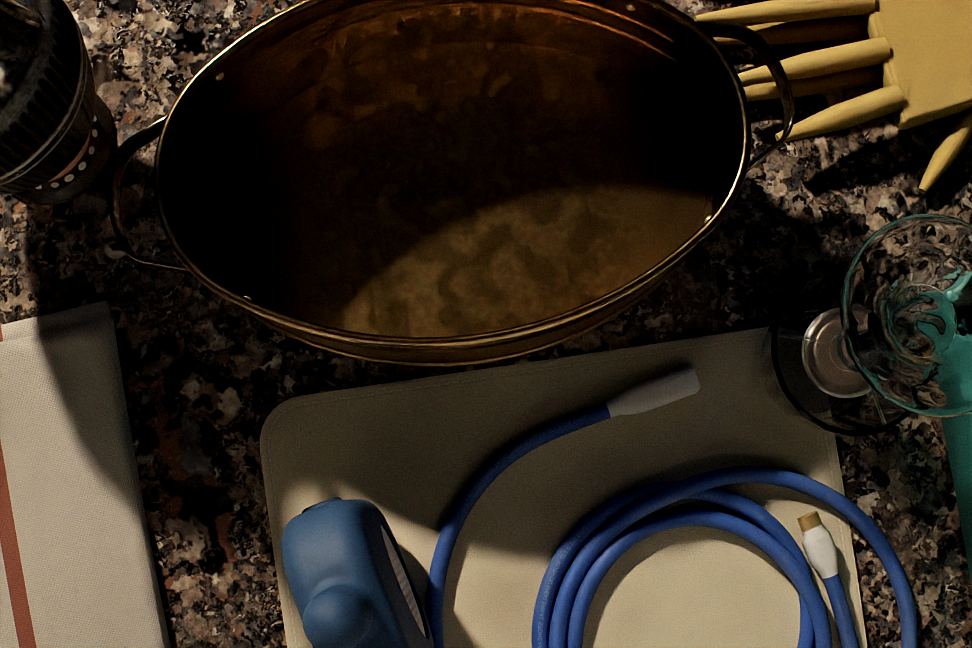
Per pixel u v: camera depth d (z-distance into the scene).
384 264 0.468
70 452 0.449
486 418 0.457
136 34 0.485
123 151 0.405
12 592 0.441
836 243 0.471
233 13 0.487
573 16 0.445
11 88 0.350
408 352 0.428
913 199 0.474
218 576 0.449
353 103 0.479
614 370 0.460
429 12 0.448
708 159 0.465
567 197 0.473
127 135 0.478
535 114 0.478
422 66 0.482
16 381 0.453
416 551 0.449
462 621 0.444
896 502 0.454
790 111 0.407
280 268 0.468
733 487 0.453
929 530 0.452
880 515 0.453
